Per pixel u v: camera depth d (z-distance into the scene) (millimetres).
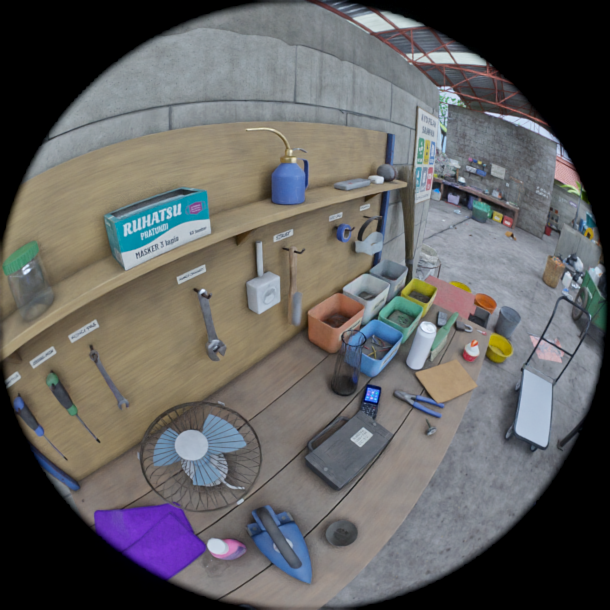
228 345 781
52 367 370
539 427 1204
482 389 1788
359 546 436
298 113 631
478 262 3671
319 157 737
